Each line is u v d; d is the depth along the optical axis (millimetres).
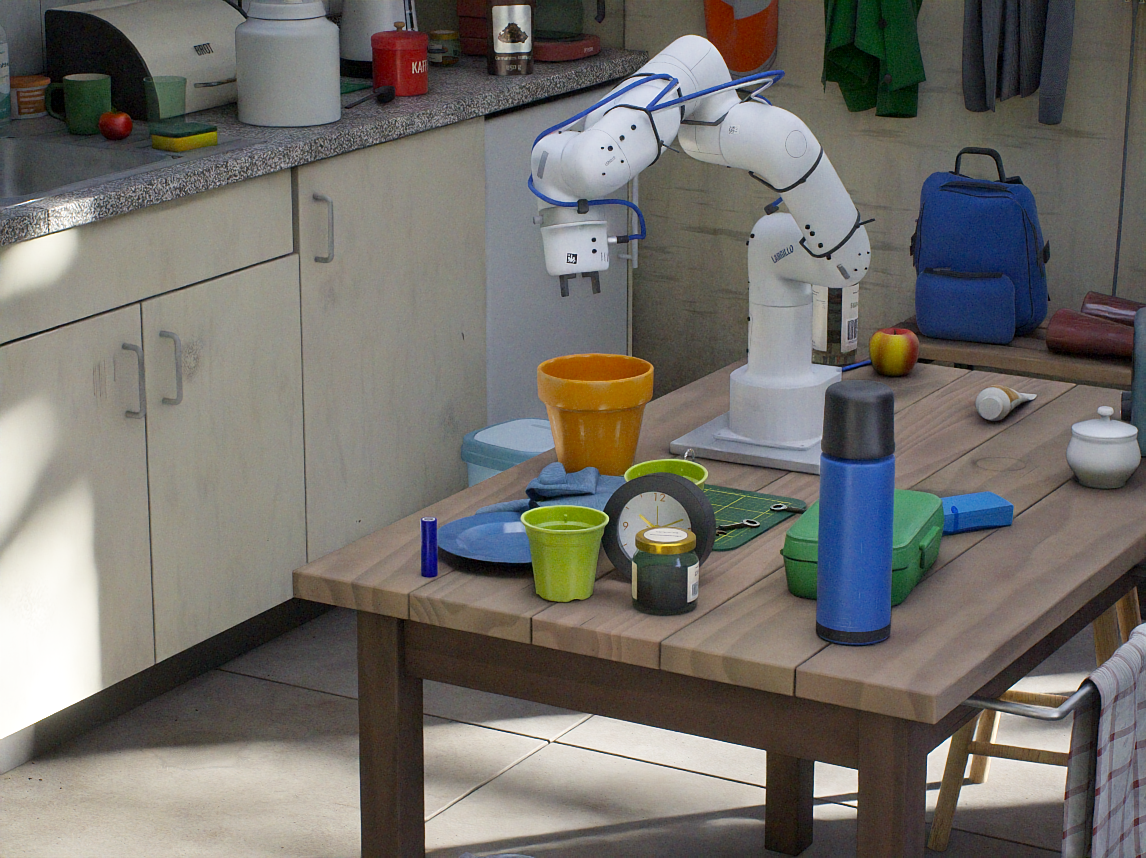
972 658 2972
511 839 4368
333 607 5367
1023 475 3597
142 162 4814
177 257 4690
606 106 3388
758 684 2972
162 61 5133
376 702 3291
